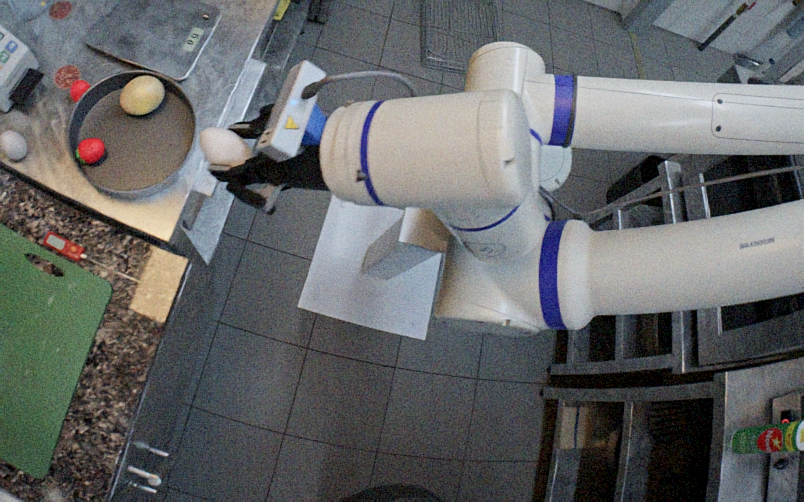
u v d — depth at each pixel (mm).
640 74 2385
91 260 600
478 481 976
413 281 1440
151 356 534
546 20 2512
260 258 1400
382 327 1311
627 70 2387
